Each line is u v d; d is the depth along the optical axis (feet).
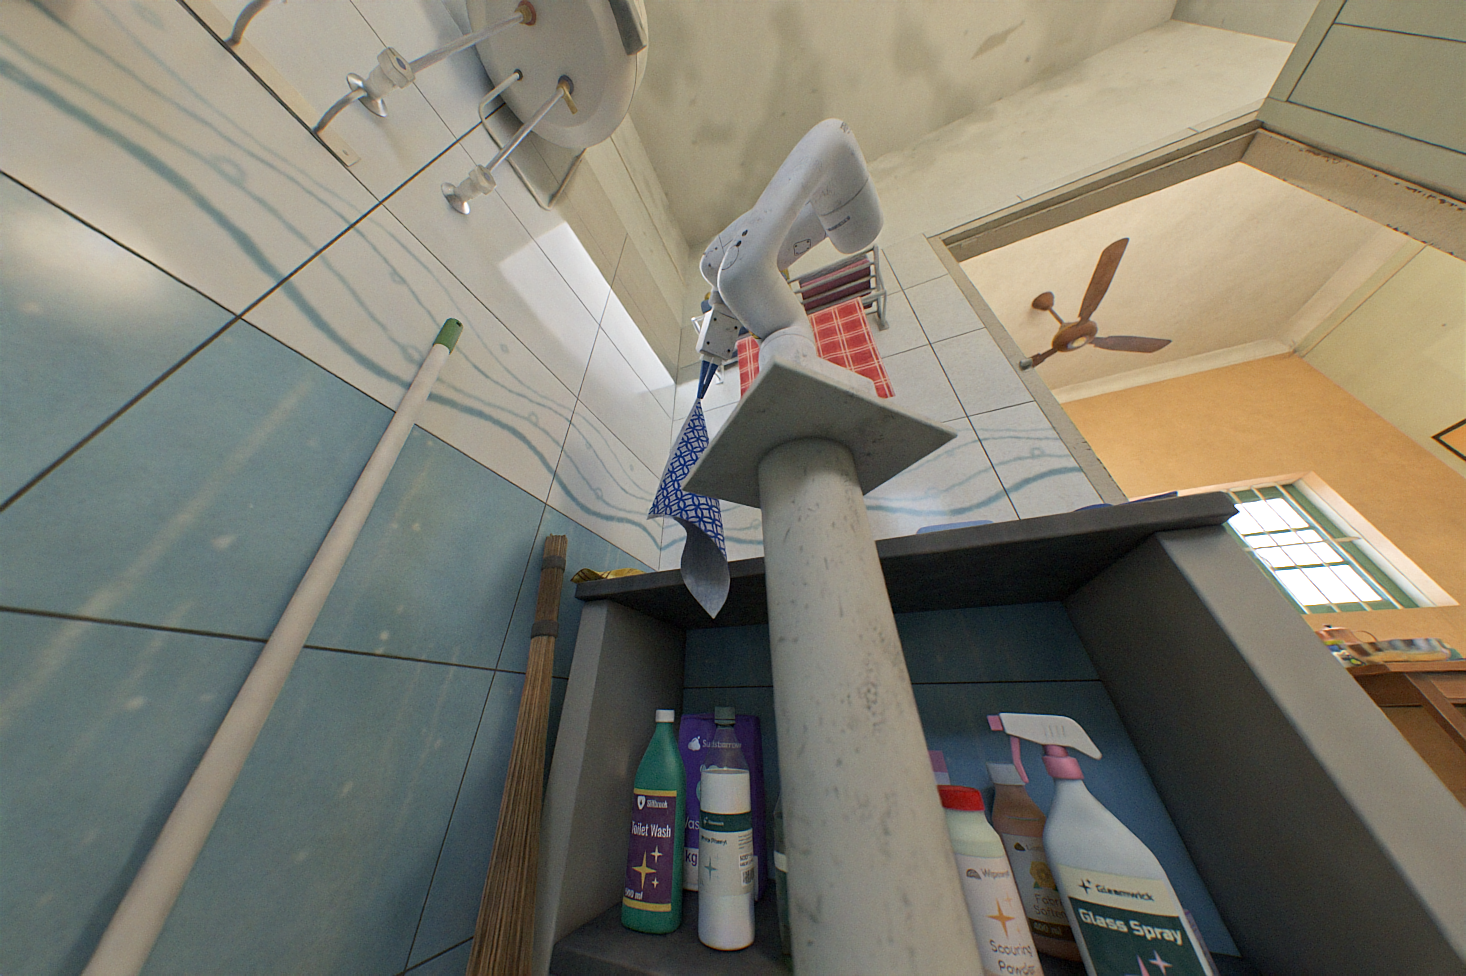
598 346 3.418
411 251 1.939
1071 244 7.070
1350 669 5.114
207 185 1.297
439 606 1.698
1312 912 1.141
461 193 2.219
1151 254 7.206
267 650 0.985
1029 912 1.543
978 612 2.383
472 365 2.133
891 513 2.937
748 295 1.532
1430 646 4.725
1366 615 6.327
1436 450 6.916
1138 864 1.176
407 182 2.006
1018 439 2.838
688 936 1.574
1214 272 7.482
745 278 1.492
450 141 2.334
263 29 1.547
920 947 0.596
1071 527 1.456
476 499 1.979
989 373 3.222
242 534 1.201
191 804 0.797
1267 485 7.996
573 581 2.351
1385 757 0.985
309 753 1.234
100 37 1.151
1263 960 1.364
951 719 2.172
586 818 1.792
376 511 1.552
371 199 1.807
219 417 1.209
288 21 1.639
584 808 1.794
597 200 4.028
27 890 0.810
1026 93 5.246
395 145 1.984
